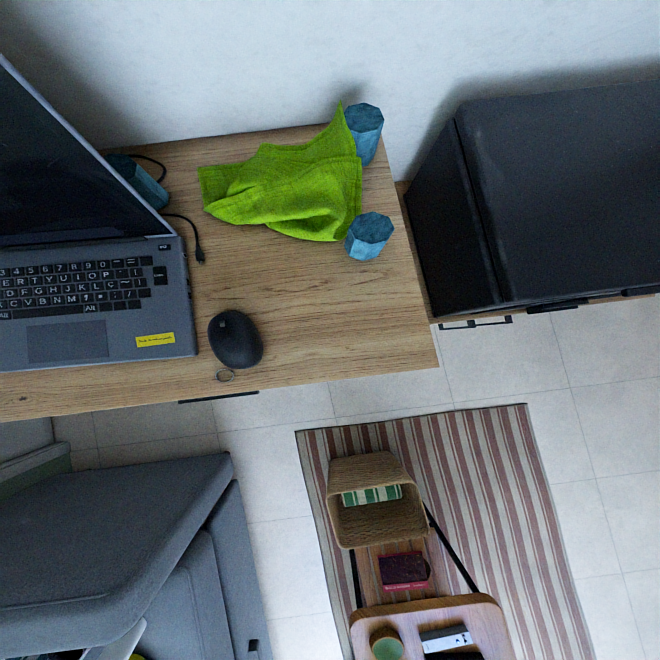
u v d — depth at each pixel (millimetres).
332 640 951
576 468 989
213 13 182
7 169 174
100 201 208
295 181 255
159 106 245
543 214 237
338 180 243
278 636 952
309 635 952
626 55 252
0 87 130
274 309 272
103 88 223
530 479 978
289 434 996
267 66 221
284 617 956
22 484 829
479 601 568
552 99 244
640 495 982
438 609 564
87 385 267
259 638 792
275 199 253
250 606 778
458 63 239
